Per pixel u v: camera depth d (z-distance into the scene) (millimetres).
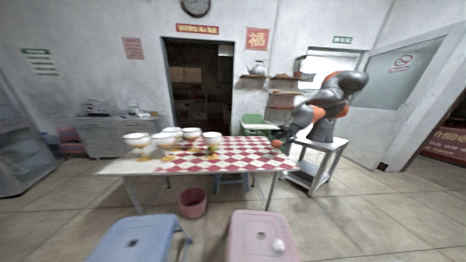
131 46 1632
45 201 1141
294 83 2006
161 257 479
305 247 843
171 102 1991
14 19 1442
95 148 1736
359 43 1842
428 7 1388
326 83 800
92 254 481
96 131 1638
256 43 1733
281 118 2244
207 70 4991
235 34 1673
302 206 1163
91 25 1517
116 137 1695
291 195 1291
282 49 1792
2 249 789
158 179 1479
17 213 1023
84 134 1641
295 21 1668
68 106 1873
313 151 2386
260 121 1968
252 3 1555
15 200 1143
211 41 1715
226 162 743
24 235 868
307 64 5204
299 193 1321
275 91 1911
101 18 1499
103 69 1715
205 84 5202
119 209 1082
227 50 1905
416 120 1472
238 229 588
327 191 1361
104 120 1574
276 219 641
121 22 1529
